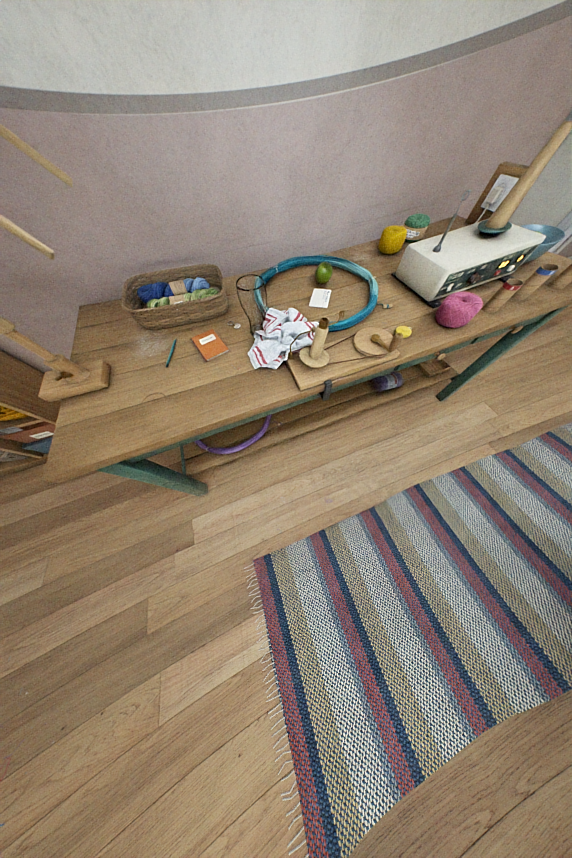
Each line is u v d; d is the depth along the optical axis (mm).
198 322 766
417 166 977
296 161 812
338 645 871
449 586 950
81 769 789
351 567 988
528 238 717
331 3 643
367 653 859
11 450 1114
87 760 795
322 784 743
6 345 967
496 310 717
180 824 734
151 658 884
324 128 782
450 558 998
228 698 825
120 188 722
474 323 704
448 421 1359
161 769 774
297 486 1183
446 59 797
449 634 882
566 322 1761
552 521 1070
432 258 704
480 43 809
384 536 1046
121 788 767
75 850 737
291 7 624
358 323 732
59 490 1230
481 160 1072
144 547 1067
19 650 929
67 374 565
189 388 611
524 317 724
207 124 688
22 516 1173
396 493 1148
